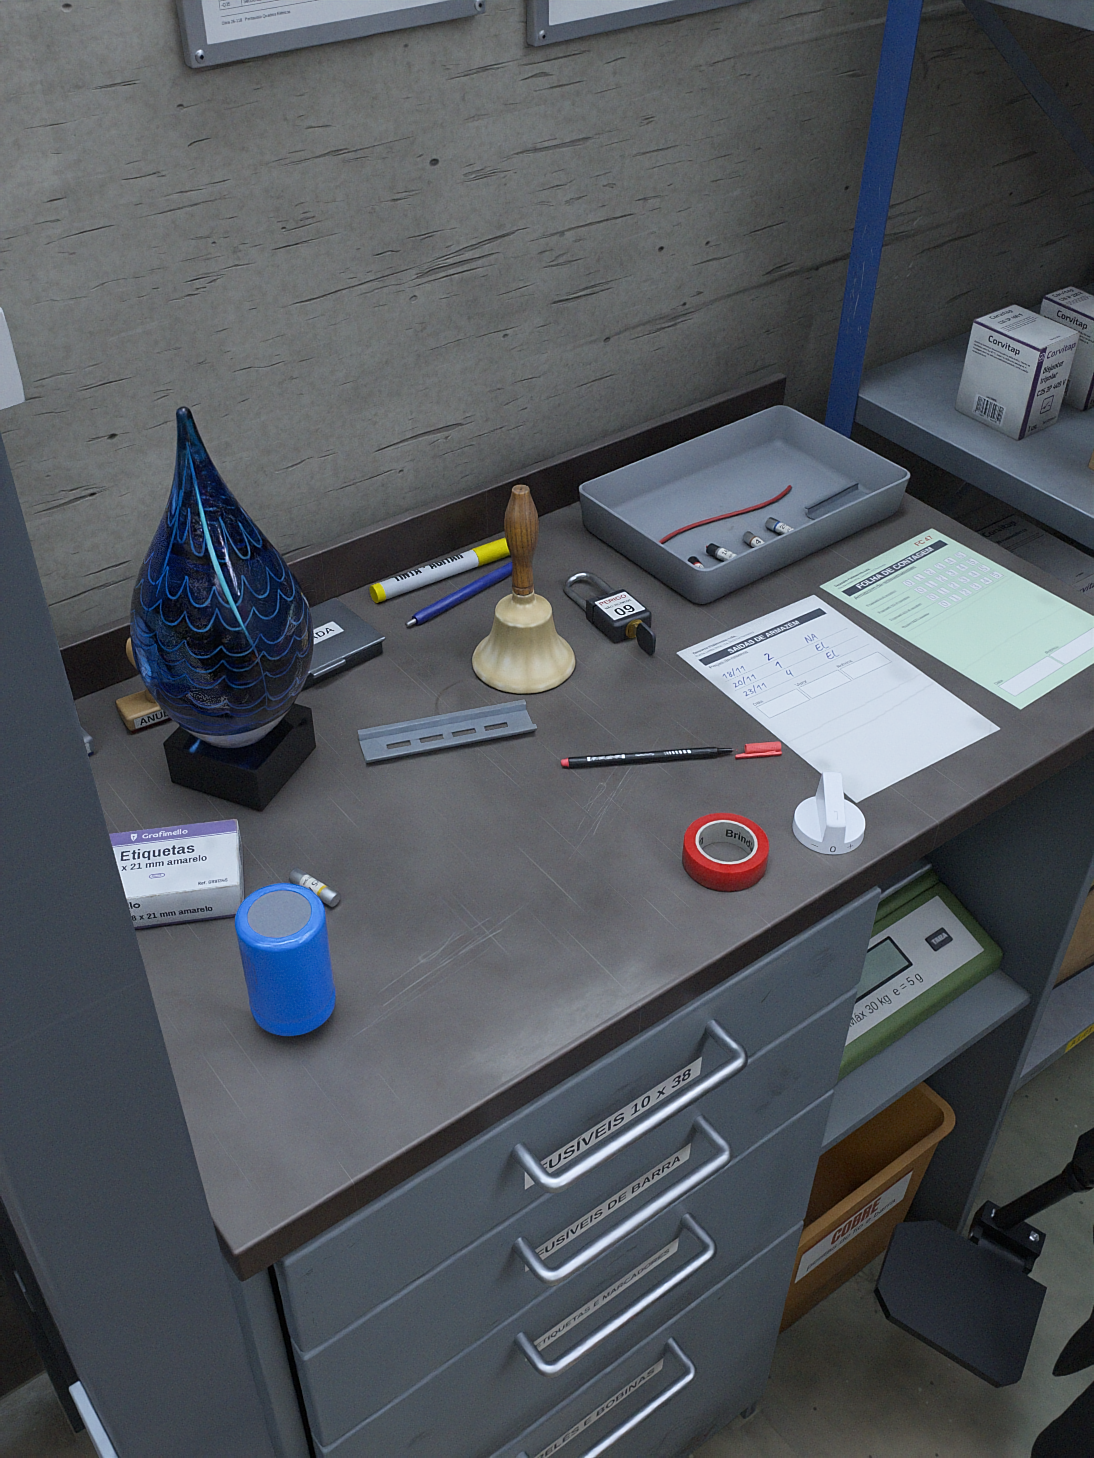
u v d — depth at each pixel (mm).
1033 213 1610
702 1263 1086
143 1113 397
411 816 1013
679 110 1225
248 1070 849
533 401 1302
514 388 1279
